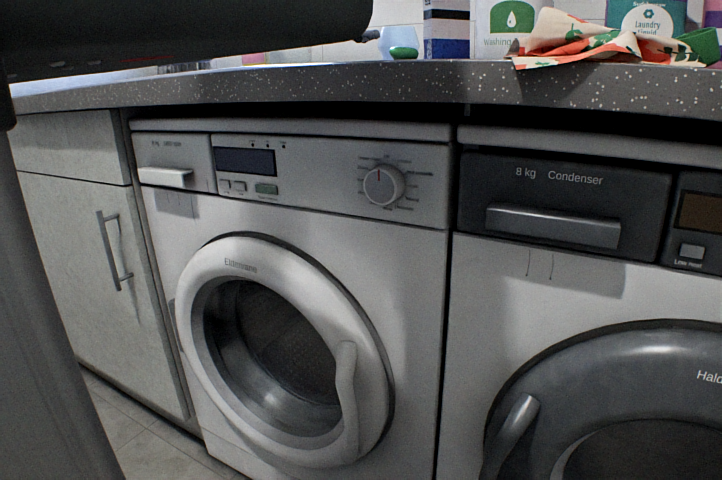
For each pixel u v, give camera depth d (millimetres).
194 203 725
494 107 633
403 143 496
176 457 1070
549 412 471
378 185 504
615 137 383
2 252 78
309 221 610
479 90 368
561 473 515
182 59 275
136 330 945
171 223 780
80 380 98
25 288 83
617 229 385
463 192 478
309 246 626
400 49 615
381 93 415
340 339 597
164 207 774
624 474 735
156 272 861
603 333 462
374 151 516
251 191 641
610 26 642
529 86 346
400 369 622
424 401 621
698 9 676
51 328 89
